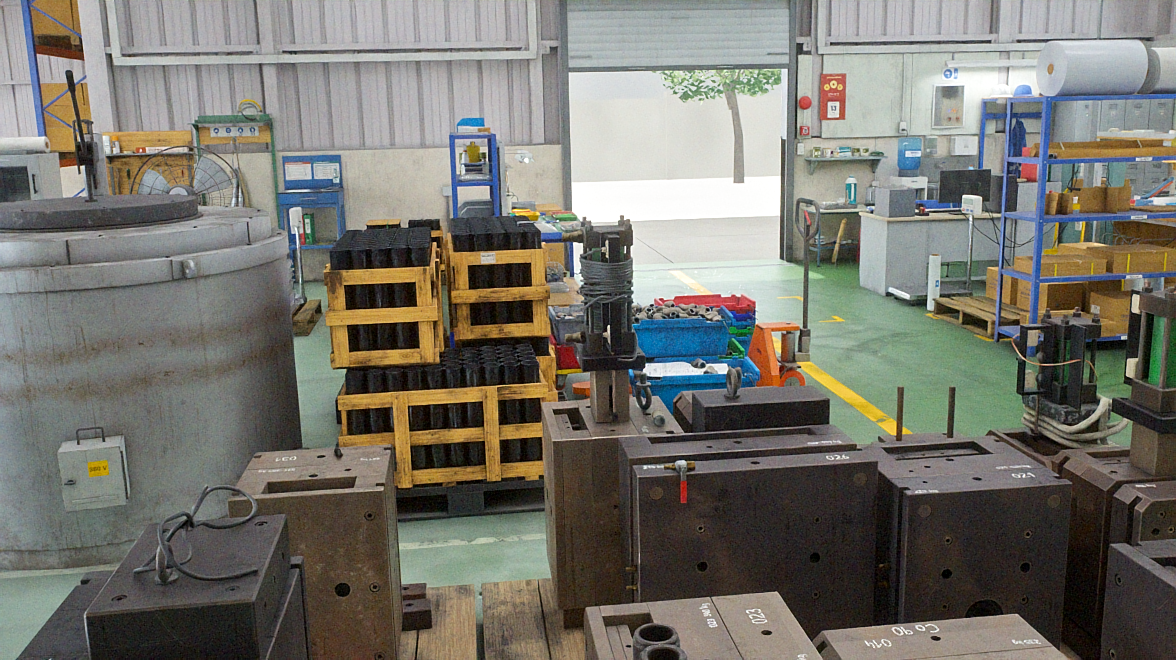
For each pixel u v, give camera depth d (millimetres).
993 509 2788
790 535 2818
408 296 4523
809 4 11768
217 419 4392
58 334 4001
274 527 2098
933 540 2783
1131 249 7459
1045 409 3434
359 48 11097
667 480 2739
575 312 6955
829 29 11885
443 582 3989
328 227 11409
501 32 11399
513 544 4326
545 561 4155
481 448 4612
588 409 3461
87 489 3993
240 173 11103
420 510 4676
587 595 3258
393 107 11411
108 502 4027
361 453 3030
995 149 12237
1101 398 3386
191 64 11048
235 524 2090
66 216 4275
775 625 2087
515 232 4966
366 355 4512
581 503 3194
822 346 7781
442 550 4283
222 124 11208
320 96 11283
